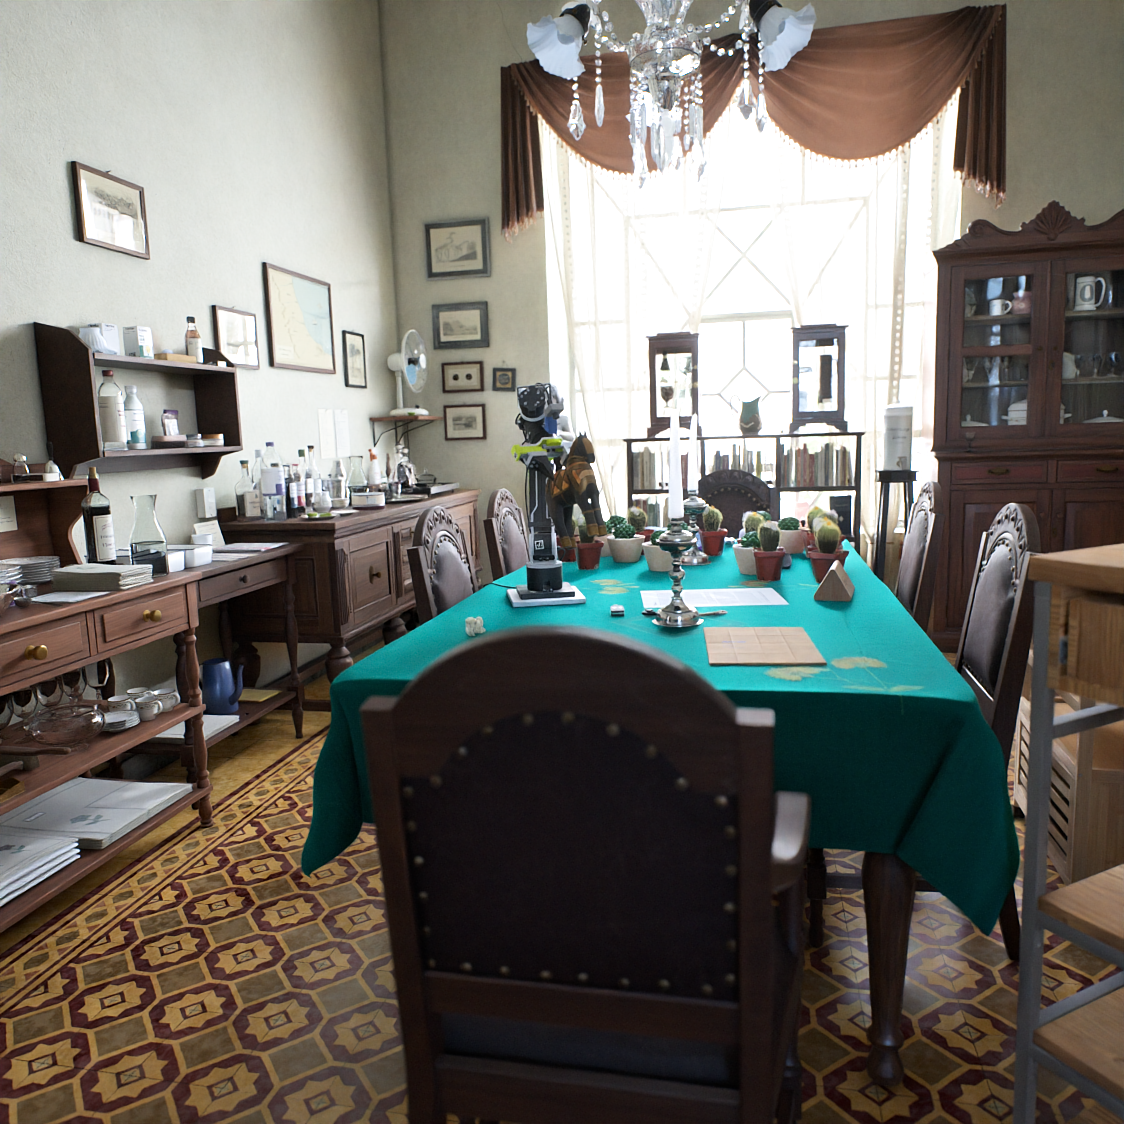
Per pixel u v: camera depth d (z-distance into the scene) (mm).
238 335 3774
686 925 939
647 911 944
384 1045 1746
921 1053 1676
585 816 930
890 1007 1563
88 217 2925
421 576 2265
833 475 4608
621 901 949
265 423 4004
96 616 2288
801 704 1427
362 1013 1846
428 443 5552
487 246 5277
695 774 885
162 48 3311
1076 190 4607
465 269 5331
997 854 1379
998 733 1892
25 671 2065
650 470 4808
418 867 993
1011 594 1911
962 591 4508
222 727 3073
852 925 2109
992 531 2127
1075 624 1229
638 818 916
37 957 2087
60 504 2717
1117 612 1174
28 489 2455
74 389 2718
